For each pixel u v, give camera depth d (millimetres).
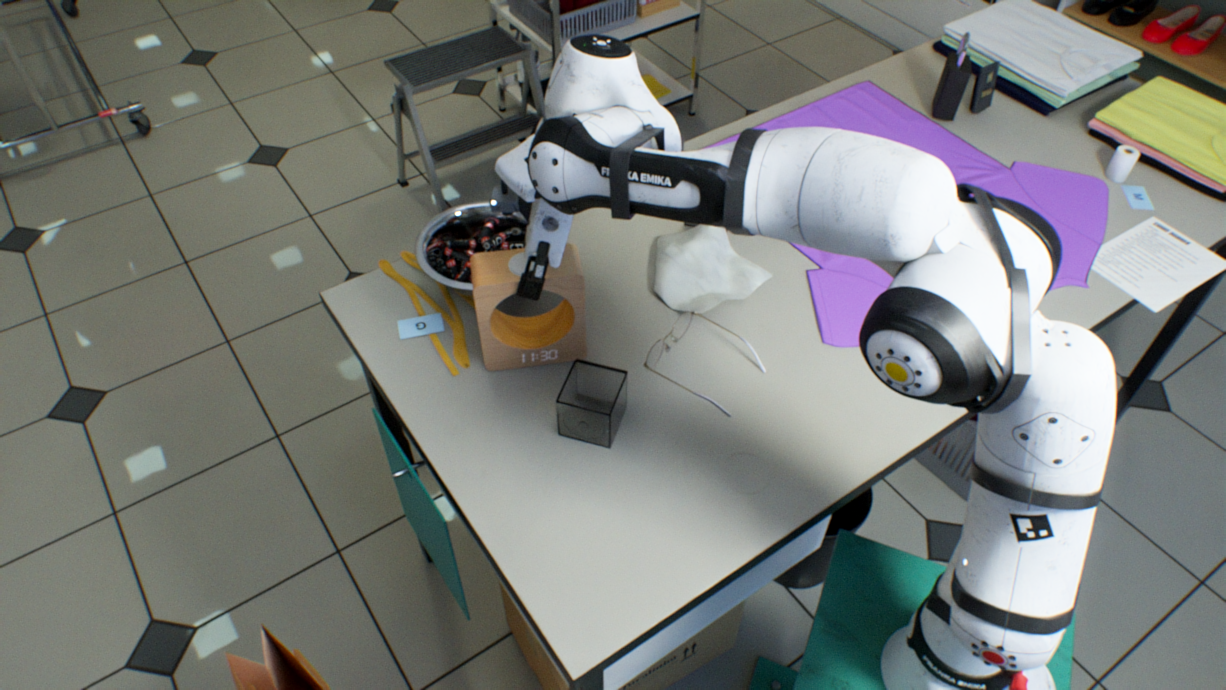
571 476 1147
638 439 1189
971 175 1599
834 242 754
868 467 1163
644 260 1436
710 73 3443
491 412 1217
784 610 1920
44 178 2929
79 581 1944
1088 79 1715
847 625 1199
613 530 1093
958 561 877
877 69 1857
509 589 1058
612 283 1397
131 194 2878
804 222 760
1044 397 704
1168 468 2191
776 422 1212
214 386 2329
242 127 3147
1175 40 2890
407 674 1813
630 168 818
